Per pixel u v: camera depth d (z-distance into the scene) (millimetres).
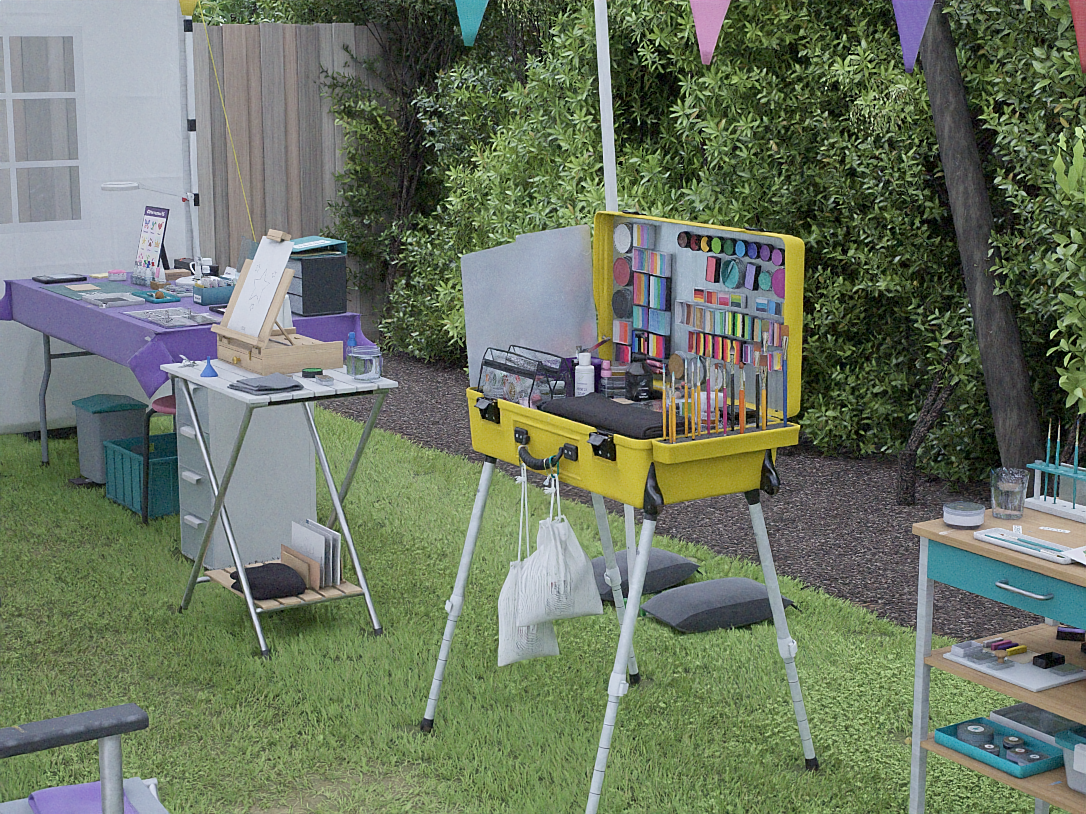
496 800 4234
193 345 6142
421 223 9390
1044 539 3595
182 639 5305
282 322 6010
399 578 5867
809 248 7803
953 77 6514
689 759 4429
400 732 4609
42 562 6076
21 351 7580
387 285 10128
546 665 5121
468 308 4522
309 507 6116
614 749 4533
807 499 6921
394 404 8683
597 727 4659
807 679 4971
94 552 6218
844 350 7536
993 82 6763
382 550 6230
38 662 5138
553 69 9122
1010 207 6825
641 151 8026
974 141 6511
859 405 7469
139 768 4383
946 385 6830
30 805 3085
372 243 10068
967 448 6925
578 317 4693
